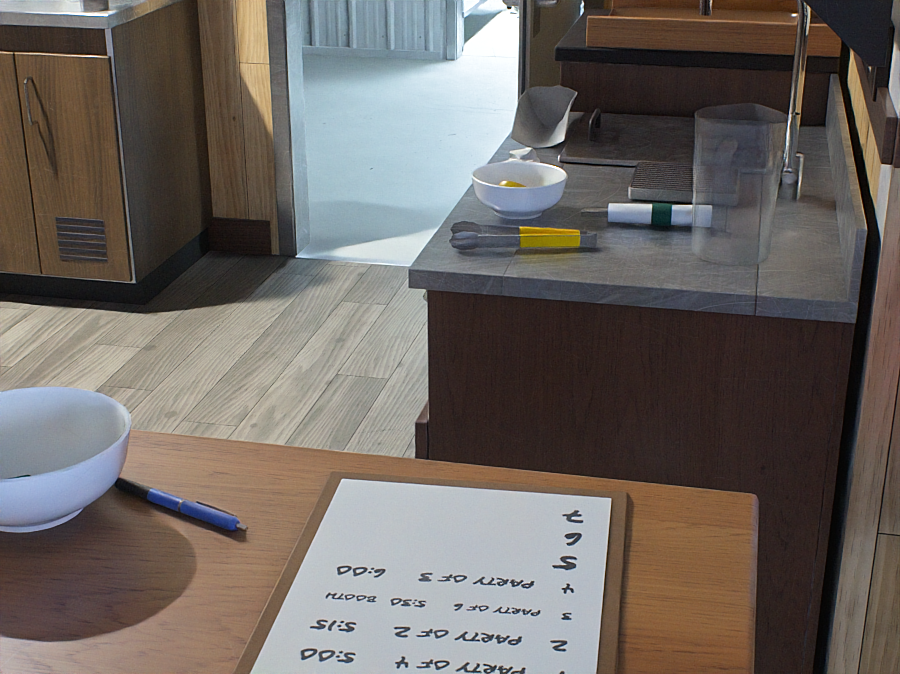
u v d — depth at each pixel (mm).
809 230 2033
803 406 1839
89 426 1022
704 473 1909
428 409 1967
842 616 1914
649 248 1956
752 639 834
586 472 1949
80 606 864
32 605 865
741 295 1788
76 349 3894
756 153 2396
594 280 1833
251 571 901
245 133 4517
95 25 3787
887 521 1844
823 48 2595
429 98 6876
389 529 941
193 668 804
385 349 3894
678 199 2153
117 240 4045
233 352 3874
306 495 996
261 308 4191
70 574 898
